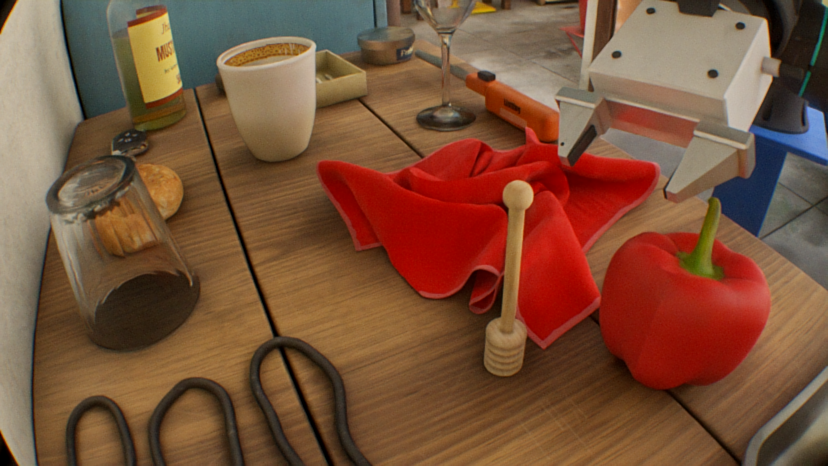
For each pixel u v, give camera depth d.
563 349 0.279
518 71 2.904
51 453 0.214
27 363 0.260
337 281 0.329
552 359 0.274
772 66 0.259
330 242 0.361
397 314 0.304
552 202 0.334
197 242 0.365
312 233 0.370
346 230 0.372
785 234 1.633
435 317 0.302
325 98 0.549
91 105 0.628
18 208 0.319
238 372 0.270
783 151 0.705
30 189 0.358
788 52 0.365
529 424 0.242
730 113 0.248
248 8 0.668
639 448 0.226
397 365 0.274
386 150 0.467
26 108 0.372
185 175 0.446
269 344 0.280
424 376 0.268
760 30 0.251
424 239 0.332
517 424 0.242
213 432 0.239
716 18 0.272
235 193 0.417
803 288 0.305
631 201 0.389
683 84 0.255
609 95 0.299
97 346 0.282
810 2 0.346
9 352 0.235
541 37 3.477
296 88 0.413
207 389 0.257
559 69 2.934
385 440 0.237
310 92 0.431
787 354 0.262
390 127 0.510
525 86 2.712
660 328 0.218
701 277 0.219
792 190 1.868
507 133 0.489
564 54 3.167
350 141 0.484
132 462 0.215
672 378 0.224
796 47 0.357
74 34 0.562
